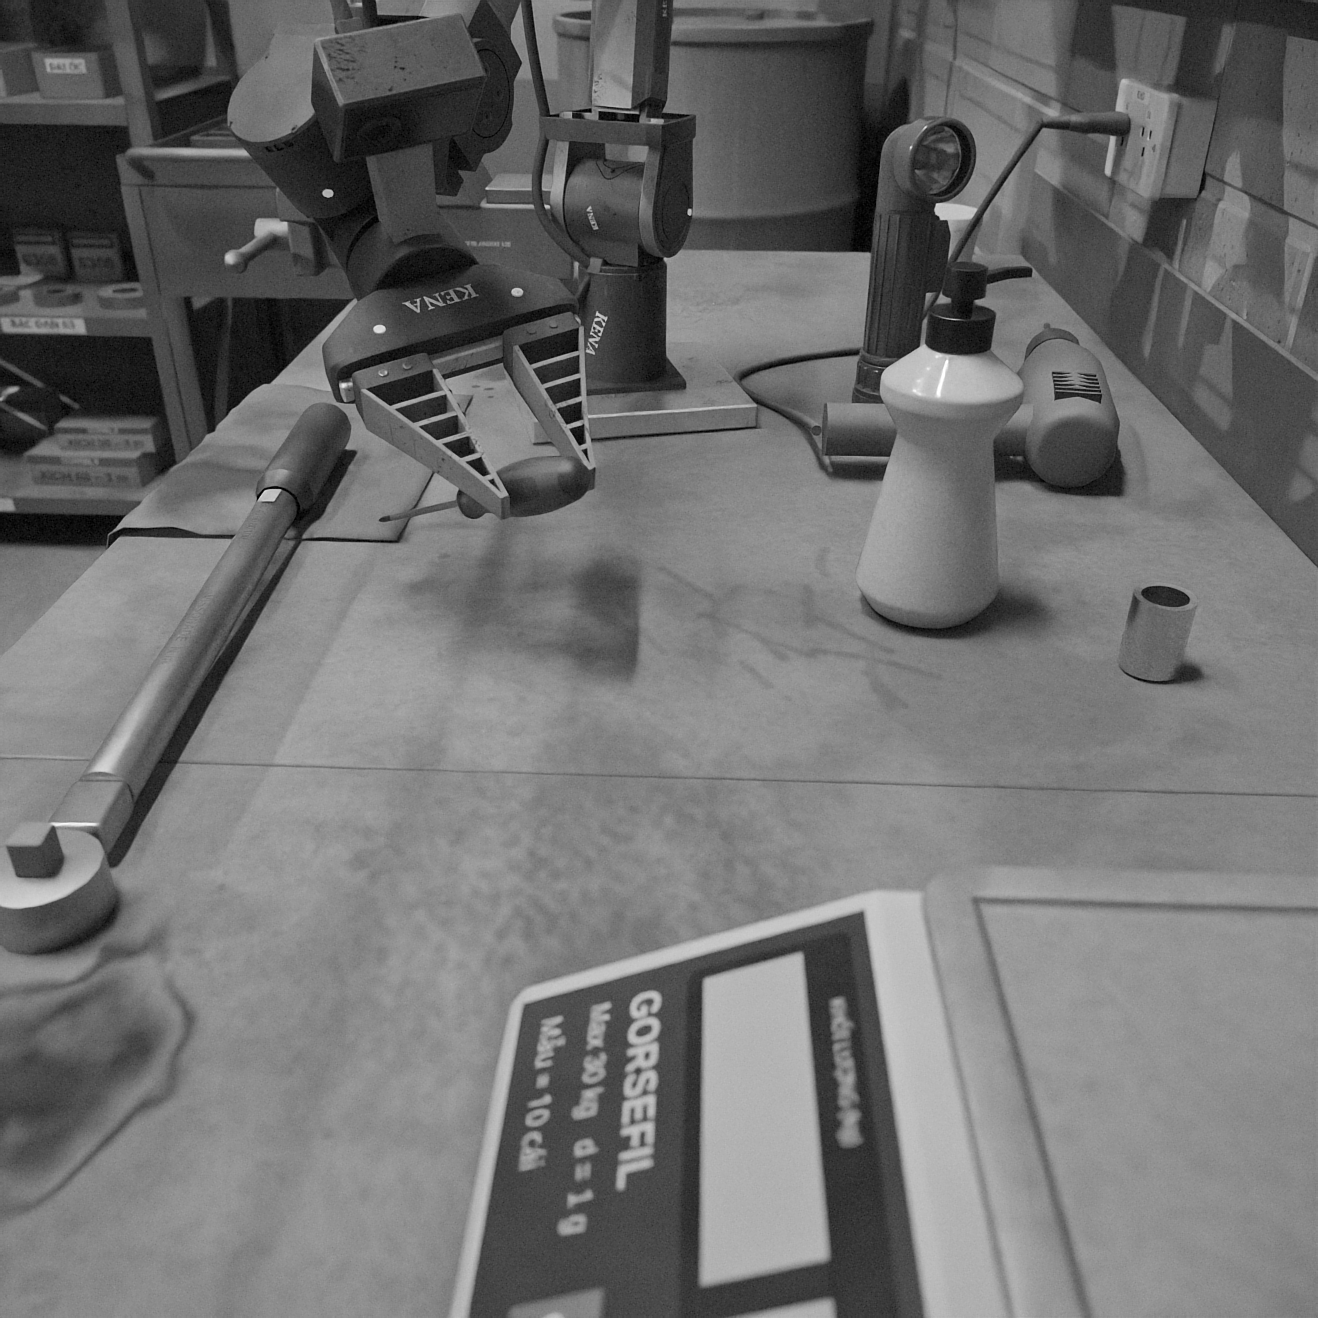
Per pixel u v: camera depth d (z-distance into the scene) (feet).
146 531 2.379
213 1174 1.152
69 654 1.974
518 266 3.798
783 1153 0.881
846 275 4.207
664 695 1.882
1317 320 2.378
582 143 2.802
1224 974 0.932
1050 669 1.957
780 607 2.130
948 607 2.007
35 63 7.180
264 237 3.809
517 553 2.307
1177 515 2.482
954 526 1.961
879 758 1.742
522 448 2.776
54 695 1.869
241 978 1.368
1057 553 2.325
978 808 1.644
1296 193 2.469
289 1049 1.281
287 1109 1.216
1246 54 2.717
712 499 2.534
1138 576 2.244
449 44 1.725
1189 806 1.651
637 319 2.865
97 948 1.406
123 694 1.873
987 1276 0.764
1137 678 1.935
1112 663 1.974
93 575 2.216
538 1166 0.962
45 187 8.958
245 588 2.043
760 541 2.361
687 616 2.100
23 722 1.805
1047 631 2.064
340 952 1.403
